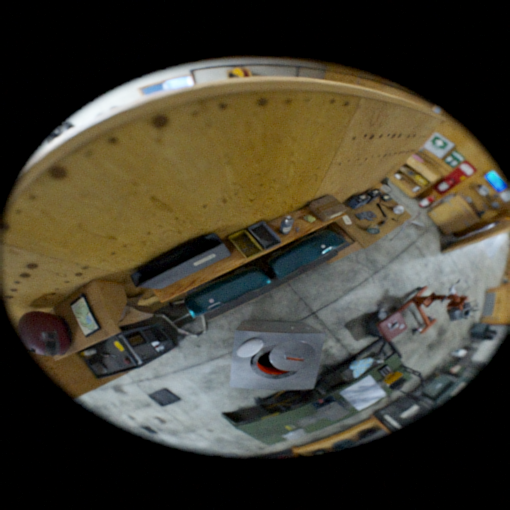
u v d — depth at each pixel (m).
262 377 1.112
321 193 1.038
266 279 1.244
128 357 1.035
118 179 0.303
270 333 1.252
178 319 1.900
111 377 1.033
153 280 0.758
